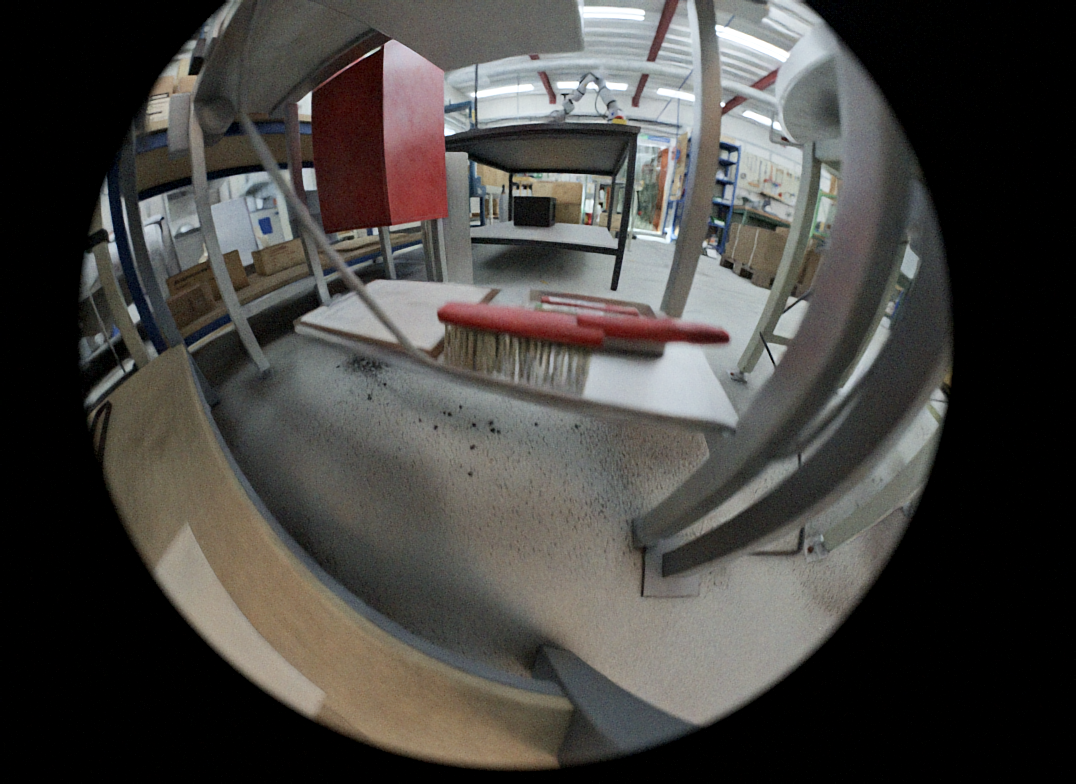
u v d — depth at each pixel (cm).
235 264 58.0
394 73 33.0
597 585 20.2
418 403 49.0
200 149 17.6
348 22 16.7
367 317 32.7
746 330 80.5
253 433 34.3
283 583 6.0
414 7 13.4
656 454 37.4
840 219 5.4
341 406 46.0
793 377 9.4
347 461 34.6
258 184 222.0
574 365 24.3
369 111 36.0
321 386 50.8
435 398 50.6
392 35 18.2
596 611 17.2
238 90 5.2
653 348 25.5
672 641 11.3
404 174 48.4
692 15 11.8
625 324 18.1
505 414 47.4
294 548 9.9
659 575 19.5
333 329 29.7
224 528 6.8
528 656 12.8
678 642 10.9
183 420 12.5
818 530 14.2
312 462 32.8
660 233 544.2
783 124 26.1
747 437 12.6
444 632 14.9
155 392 13.2
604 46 230.1
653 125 414.3
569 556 24.1
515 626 16.2
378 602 16.6
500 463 37.5
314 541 21.1
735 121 324.6
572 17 17.0
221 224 94.3
